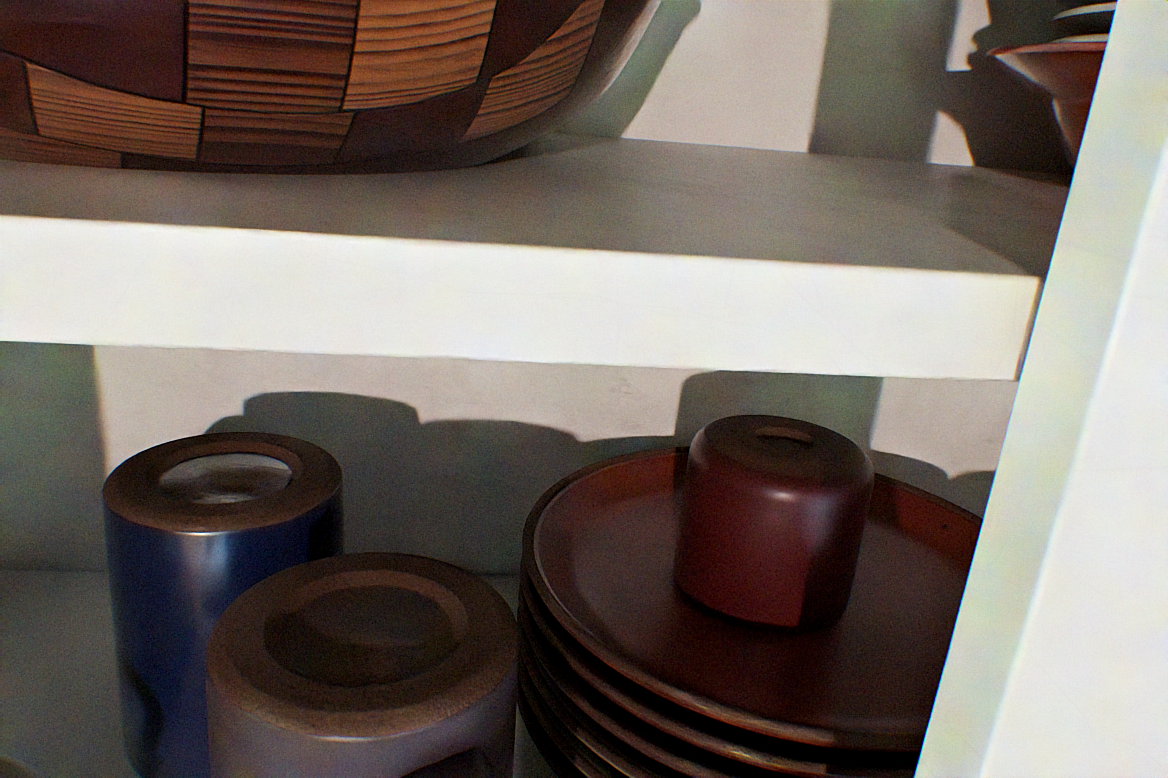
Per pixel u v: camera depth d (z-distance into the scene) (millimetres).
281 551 294
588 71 205
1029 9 409
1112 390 134
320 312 136
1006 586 154
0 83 147
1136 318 130
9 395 410
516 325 140
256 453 338
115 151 170
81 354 408
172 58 146
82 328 132
